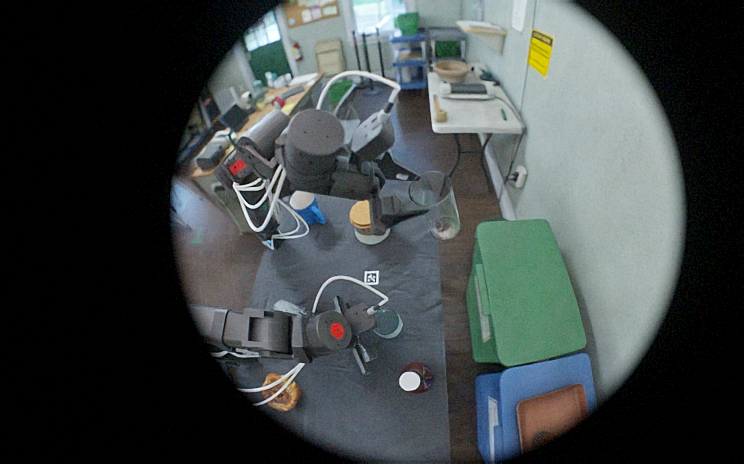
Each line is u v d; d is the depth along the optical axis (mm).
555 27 755
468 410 987
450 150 2273
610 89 553
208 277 1443
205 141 2932
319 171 244
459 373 1121
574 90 752
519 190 1482
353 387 468
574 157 833
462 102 1415
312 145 210
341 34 2872
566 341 602
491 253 811
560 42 756
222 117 1256
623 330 529
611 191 629
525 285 731
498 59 1581
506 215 1723
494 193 1915
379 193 309
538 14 854
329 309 593
